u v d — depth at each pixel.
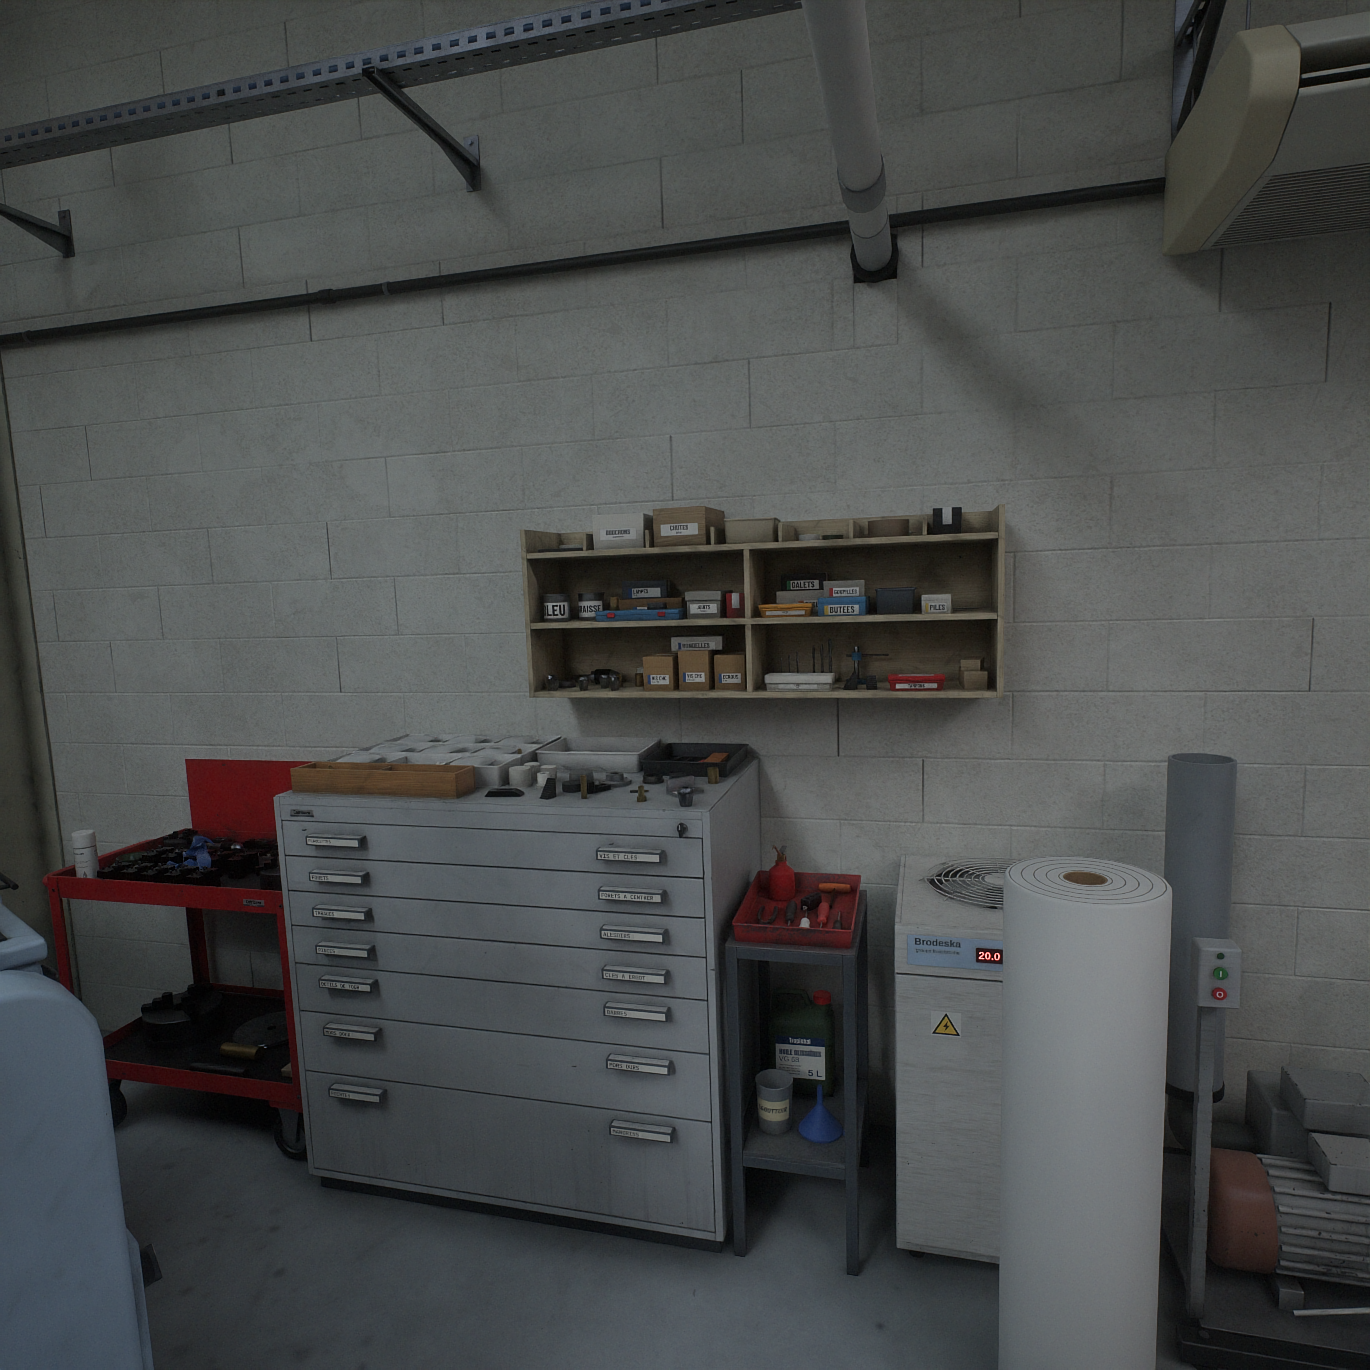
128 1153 2.867
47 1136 1.095
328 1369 2.044
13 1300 1.078
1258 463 2.364
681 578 2.801
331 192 2.947
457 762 2.561
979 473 2.544
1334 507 2.331
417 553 3.037
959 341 2.512
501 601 2.980
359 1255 2.391
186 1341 2.134
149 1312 2.225
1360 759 2.391
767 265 2.620
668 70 2.620
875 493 2.624
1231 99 1.795
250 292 3.073
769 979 2.696
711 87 2.596
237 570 3.235
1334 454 2.317
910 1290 2.211
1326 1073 2.289
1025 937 1.707
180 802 3.442
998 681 2.346
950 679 2.630
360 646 3.143
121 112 2.508
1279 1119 2.279
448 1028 2.446
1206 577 2.429
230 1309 2.225
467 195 2.828
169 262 3.140
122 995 3.646
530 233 2.791
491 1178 2.473
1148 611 2.477
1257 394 2.344
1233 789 2.274
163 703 3.399
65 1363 1.124
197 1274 2.344
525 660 2.985
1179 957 2.348
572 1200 2.414
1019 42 2.379
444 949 2.416
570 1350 2.072
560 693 2.677
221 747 3.356
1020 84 2.391
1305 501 2.346
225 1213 2.572
